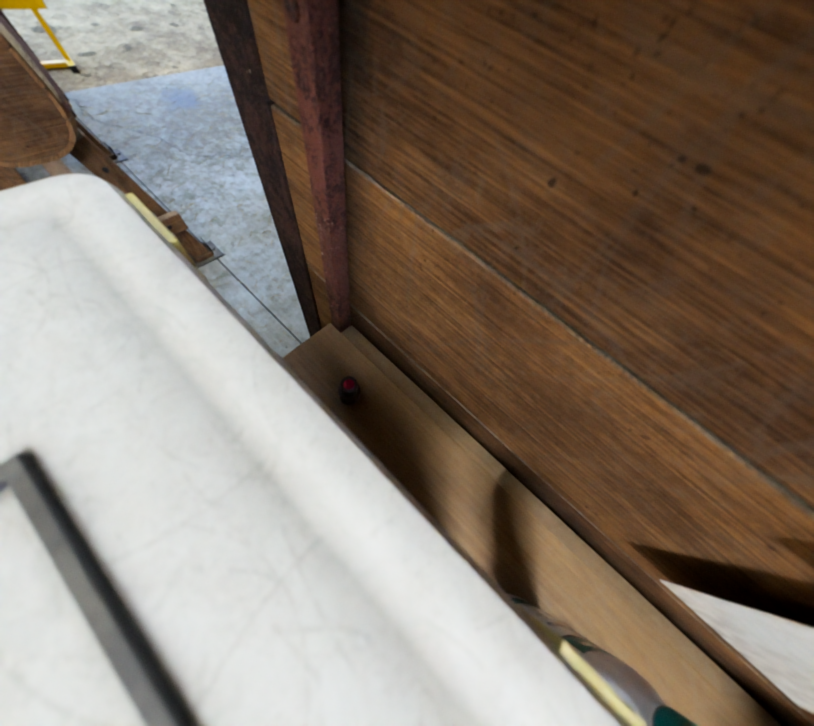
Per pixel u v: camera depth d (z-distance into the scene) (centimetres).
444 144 22.6
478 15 16.4
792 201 13.0
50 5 255.5
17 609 10.8
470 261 28.2
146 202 121.8
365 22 20.9
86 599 10.8
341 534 13.9
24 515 12.0
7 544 11.5
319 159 28.1
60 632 10.7
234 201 181.1
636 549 40.6
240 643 11.3
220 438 14.6
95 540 12.0
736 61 11.8
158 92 221.6
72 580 11.0
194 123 211.1
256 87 33.5
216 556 12.4
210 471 13.8
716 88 12.5
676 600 42.3
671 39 12.5
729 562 29.7
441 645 12.6
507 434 45.7
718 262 16.0
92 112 198.1
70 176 21.1
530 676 12.3
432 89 20.6
